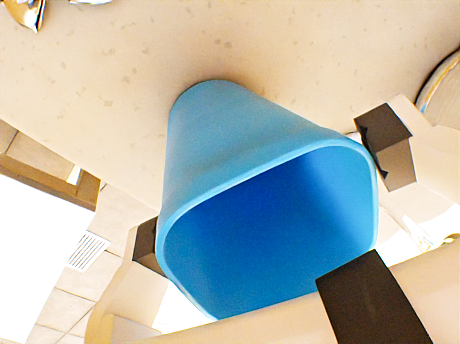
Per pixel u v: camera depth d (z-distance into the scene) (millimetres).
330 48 158
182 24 133
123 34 129
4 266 390
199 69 147
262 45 148
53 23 118
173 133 113
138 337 86
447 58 175
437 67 180
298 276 110
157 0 125
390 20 156
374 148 68
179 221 106
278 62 155
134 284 94
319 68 163
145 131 158
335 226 112
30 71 126
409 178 74
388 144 66
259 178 153
